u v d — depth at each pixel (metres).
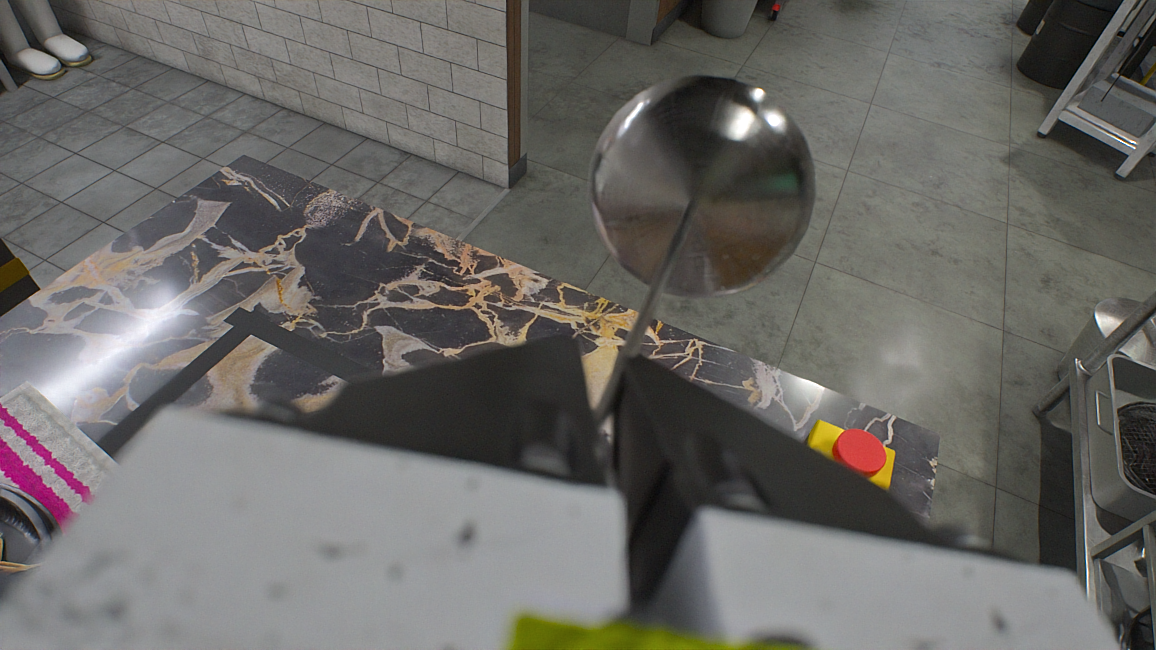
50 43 2.517
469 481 0.057
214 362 0.607
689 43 3.054
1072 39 2.911
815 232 2.178
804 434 0.604
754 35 3.172
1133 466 1.376
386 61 2.058
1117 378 1.523
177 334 0.626
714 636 0.052
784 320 1.894
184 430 0.054
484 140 2.102
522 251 2.004
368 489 0.054
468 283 0.701
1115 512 1.311
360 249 0.723
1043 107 2.928
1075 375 1.574
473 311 0.675
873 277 2.050
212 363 0.606
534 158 2.335
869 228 2.216
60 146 2.188
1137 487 1.330
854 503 0.075
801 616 0.054
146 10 2.412
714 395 0.107
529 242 2.034
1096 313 1.686
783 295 1.963
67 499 0.504
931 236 2.215
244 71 2.400
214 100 2.439
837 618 0.055
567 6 3.055
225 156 2.213
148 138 2.252
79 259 1.844
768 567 0.057
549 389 0.090
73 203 2.000
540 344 0.113
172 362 0.603
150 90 2.457
